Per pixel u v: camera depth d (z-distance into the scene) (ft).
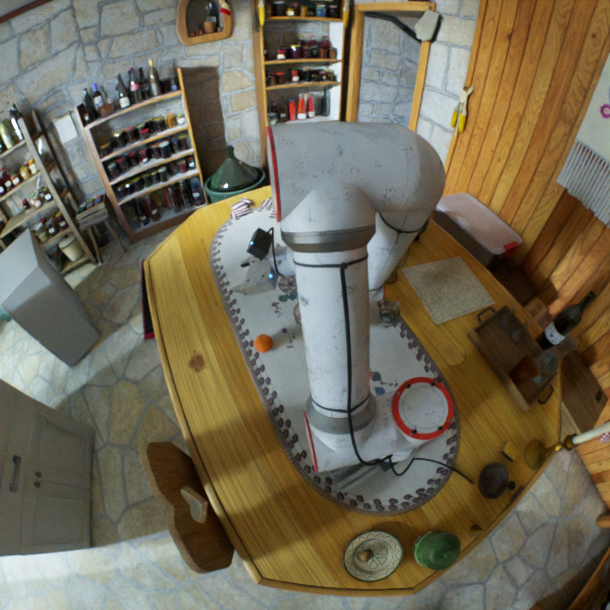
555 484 3.384
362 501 1.784
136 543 2.968
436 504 1.725
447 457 1.952
